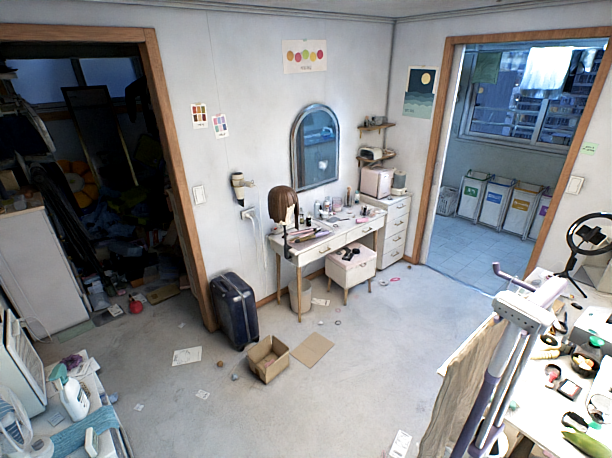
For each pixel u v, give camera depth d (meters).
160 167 4.647
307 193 2.869
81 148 4.271
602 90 1.966
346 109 2.819
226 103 2.110
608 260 2.039
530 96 2.870
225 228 2.441
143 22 1.676
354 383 2.251
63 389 1.242
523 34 2.161
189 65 1.888
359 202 3.196
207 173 2.194
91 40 1.561
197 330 2.727
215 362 2.433
